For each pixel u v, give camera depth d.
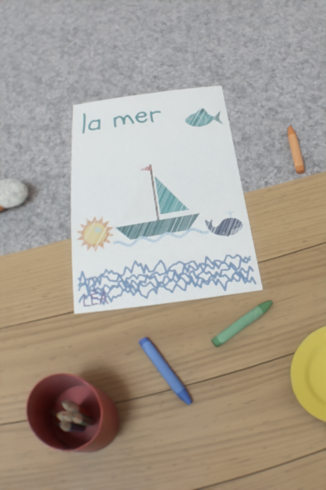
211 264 0.553
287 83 0.702
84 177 0.607
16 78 0.695
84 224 0.572
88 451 0.411
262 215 0.590
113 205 0.586
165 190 0.600
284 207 0.596
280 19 0.776
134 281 0.537
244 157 0.632
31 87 0.685
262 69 0.714
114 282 0.535
